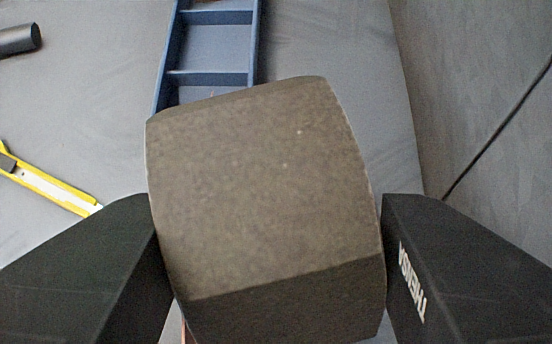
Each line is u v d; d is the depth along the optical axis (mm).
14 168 282
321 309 112
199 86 306
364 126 297
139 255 91
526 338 54
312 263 100
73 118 303
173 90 305
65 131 299
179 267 101
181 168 107
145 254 95
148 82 313
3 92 315
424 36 321
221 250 102
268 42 325
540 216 174
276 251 101
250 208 104
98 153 292
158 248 106
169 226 104
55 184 273
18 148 295
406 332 95
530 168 183
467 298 75
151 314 98
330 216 103
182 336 155
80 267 86
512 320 68
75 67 321
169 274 101
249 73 280
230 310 104
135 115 303
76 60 324
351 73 313
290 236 102
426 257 90
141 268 92
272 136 108
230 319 107
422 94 337
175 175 107
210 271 101
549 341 53
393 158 287
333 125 109
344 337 126
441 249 93
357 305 115
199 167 107
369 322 123
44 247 94
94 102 308
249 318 108
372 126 296
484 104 229
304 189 105
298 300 107
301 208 104
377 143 292
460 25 251
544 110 168
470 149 251
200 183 106
